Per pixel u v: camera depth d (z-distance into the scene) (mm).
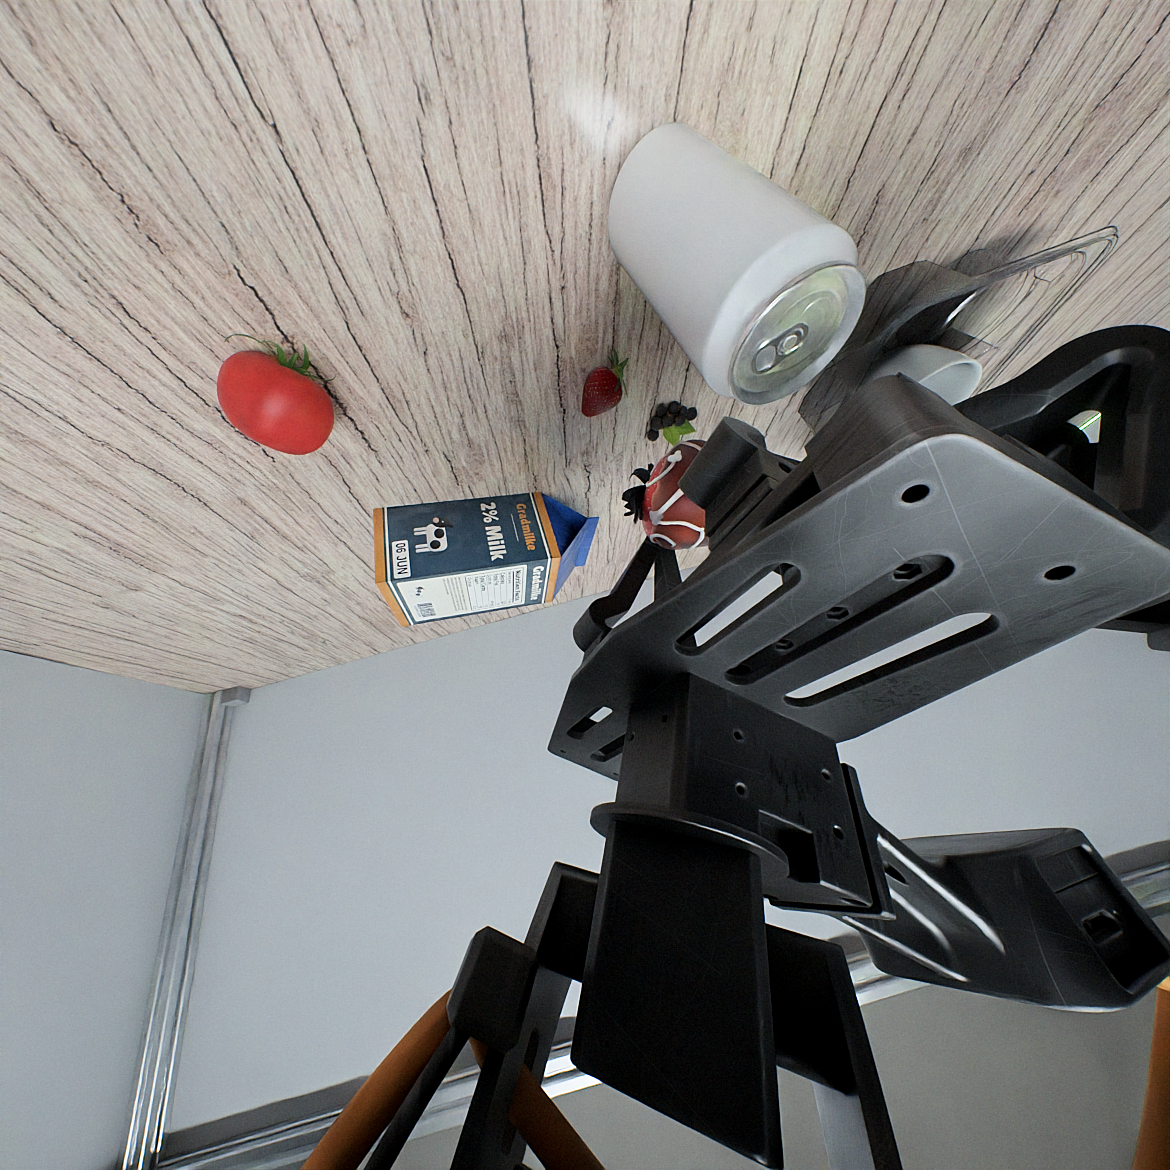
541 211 222
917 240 289
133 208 184
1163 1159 82
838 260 134
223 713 650
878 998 401
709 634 630
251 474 320
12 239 183
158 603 428
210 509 339
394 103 176
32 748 432
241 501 340
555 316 272
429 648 675
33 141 162
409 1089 55
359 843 548
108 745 501
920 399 51
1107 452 87
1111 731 509
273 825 572
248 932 514
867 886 73
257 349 245
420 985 470
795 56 194
